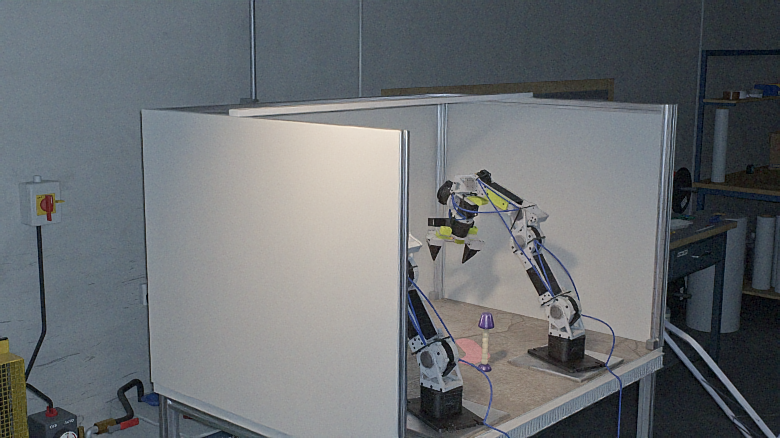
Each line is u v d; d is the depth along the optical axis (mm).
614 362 2854
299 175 2203
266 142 2262
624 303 3115
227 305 2433
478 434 2352
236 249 2382
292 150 2208
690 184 5935
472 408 2488
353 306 2143
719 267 5391
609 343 3069
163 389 2673
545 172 3246
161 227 2574
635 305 3090
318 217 2180
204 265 2473
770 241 6570
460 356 2932
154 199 2579
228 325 2440
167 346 2624
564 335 2824
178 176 2498
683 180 5856
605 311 3164
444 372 2406
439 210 3524
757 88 7117
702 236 5041
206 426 3141
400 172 2014
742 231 6248
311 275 2219
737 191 6494
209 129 2392
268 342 2347
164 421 2716
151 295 2643
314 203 2183
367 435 2165
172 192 2523
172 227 2542
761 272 6610
